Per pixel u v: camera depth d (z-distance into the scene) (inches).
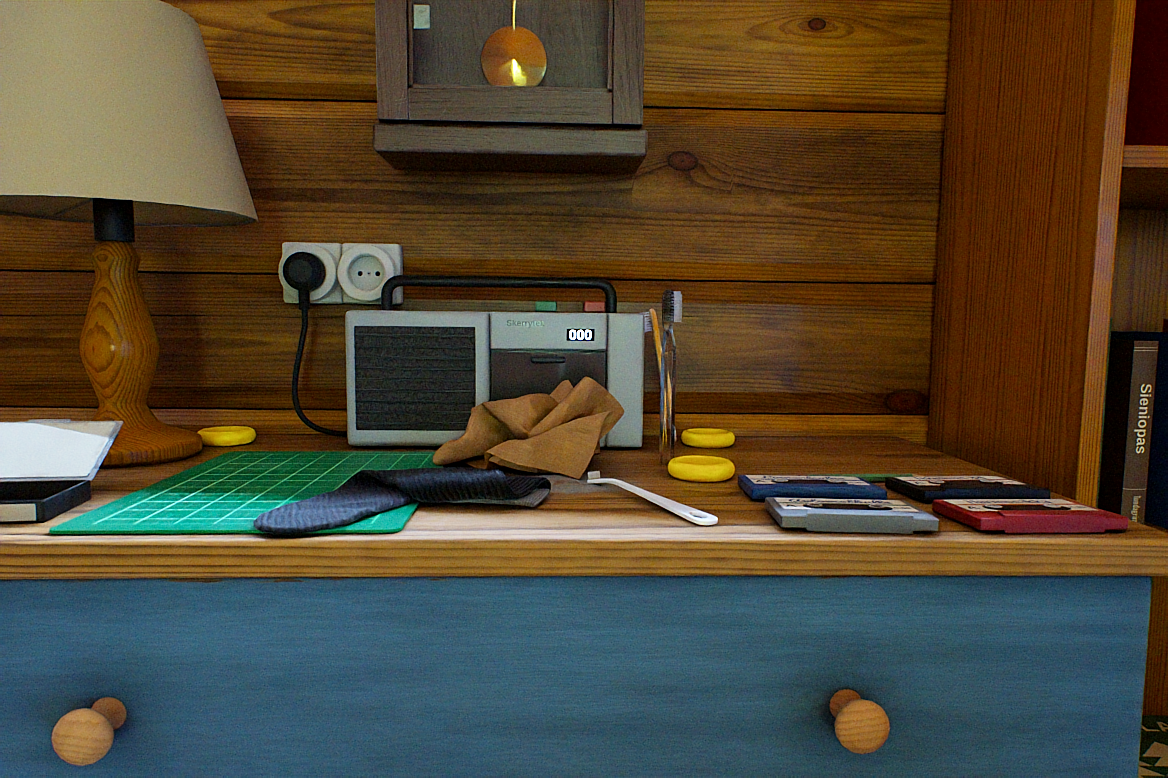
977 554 21.10
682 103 37.67
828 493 24.89
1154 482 32.84
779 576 21.47
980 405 34.40
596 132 32.92
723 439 34.91
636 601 21.35
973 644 21.86
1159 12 30.66
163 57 28.32
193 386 37.74
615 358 33.67
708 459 29.61
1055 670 22.03
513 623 21.27
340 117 36.88
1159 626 40.41
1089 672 22.07
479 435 29.25
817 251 38.37
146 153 27.25
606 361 33.99
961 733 22.10
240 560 20.32
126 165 26.81
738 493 26.20
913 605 21.68
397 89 32.20
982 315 34.29
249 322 37.55
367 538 20.58
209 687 21.11
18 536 20.53
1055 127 29.49
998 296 33.09
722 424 39.06
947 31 37.58
